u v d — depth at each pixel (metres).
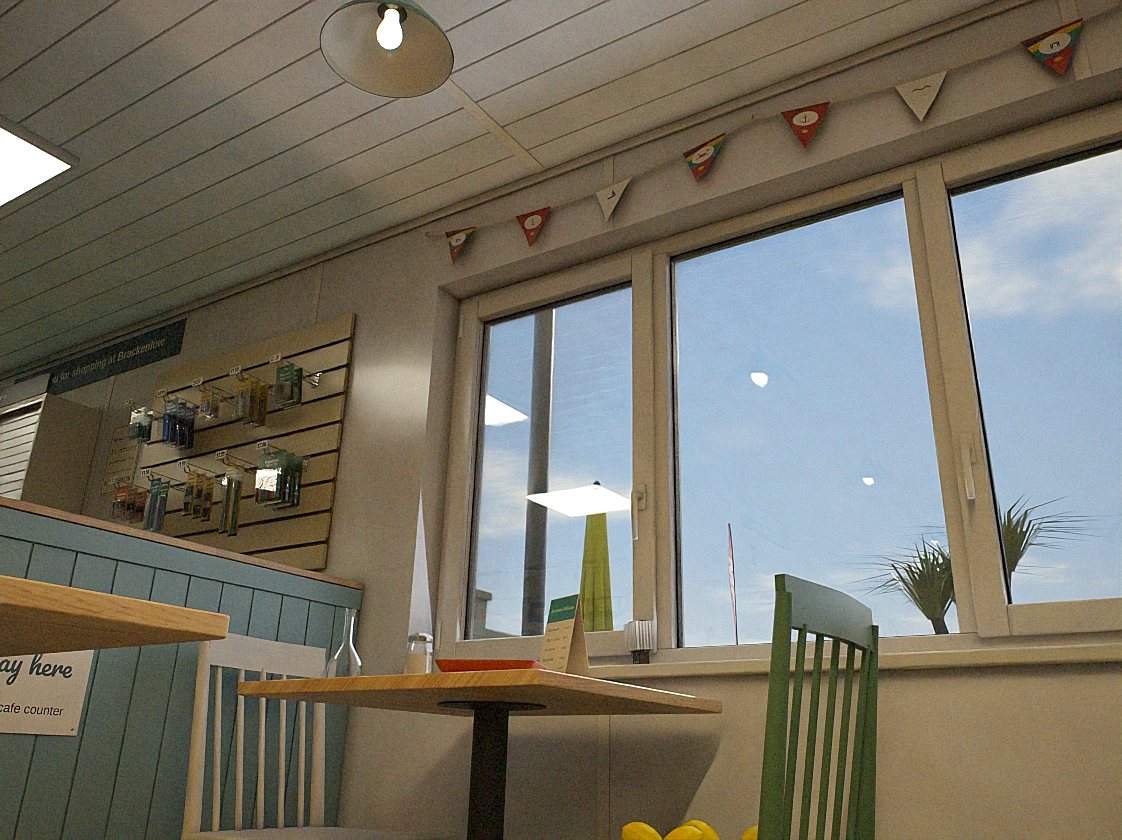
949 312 2.129
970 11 2.238
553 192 2.836
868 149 2.288
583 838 2.107
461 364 2.938
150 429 3.431
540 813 2.186
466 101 2.582
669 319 2.604
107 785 1.994
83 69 2.501
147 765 2.078
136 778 2.051
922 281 2.212
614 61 2.428
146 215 3.171
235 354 3.447
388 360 3.000
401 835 2.010
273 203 3.078
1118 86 2.062
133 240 3.317
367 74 2.053
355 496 2.879
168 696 2.155
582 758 2.173
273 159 2.854
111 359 3.972
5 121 2.689
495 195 2.958
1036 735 1.694
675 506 2.413
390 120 2.670
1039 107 2.132
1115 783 1.608
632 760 2.104
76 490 3.719
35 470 3.595
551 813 2.171
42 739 1.898
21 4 2.291
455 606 2.637
